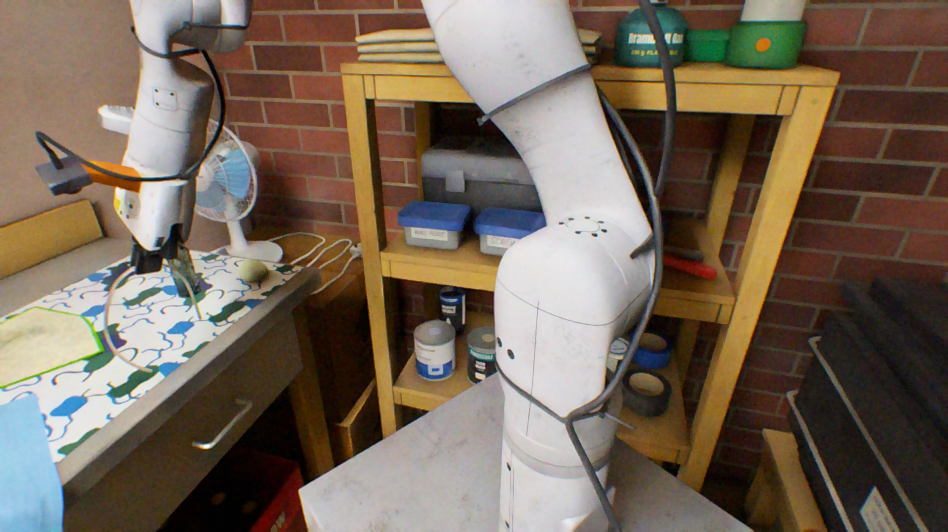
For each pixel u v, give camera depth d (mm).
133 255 625
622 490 512
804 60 1000
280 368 918
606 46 1092
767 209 781
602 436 348
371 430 1408
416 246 1064
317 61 1303
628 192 324
